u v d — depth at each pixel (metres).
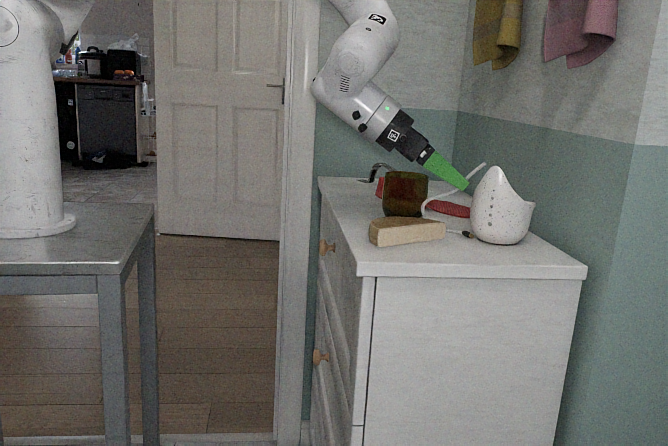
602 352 0.815
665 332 0.818
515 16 1.045
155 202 4.556
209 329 2.370
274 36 3.353
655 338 0.819
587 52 0.845
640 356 0.824
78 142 6.152
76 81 5.971
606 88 0.802
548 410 0.873
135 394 1.867
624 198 0.756
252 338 2.312
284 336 1.537
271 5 3.310
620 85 0.770
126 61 6.207
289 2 1.363
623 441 0.861
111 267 0.671
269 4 3.309
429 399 0.843
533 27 1.032
